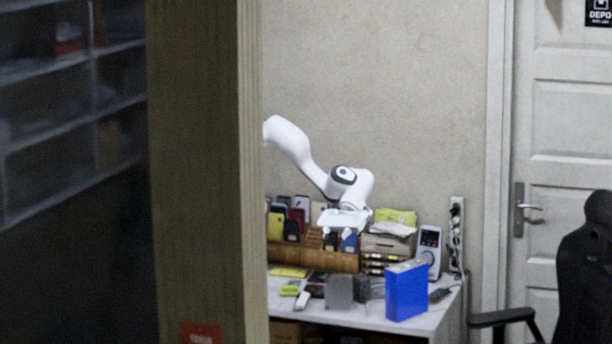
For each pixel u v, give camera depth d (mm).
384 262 4358
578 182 4343
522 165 4394
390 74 4434
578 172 4338
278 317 4313
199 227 2038
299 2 4501
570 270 4126
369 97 4469
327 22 4479
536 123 4371
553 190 4384
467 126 4376
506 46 4294
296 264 4460
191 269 2055
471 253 4434
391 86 4439
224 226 2024
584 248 4085
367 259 4373
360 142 4502
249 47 2025
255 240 2081
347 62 4476
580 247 4103
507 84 4311
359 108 4486
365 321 3910
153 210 2061
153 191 2056
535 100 4360
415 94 4417
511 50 4291
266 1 4538
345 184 3943
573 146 4334
